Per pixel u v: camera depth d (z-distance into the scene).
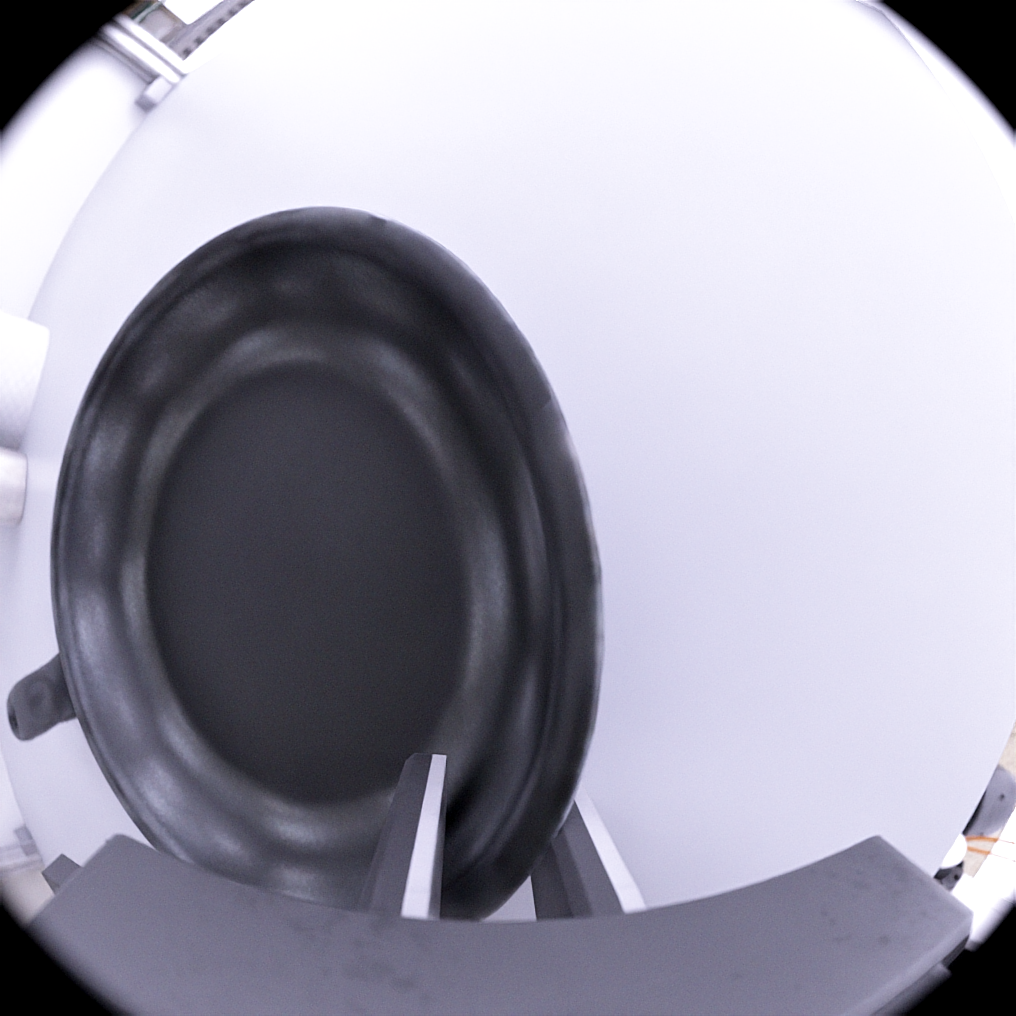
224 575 0.125
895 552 0.083
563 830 0.062
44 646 0.187
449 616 0.105
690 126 0.102
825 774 0.082
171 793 0.111
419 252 0.075
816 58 0.087
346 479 0.115
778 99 0.093
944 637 0.076
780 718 0.087
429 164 0.125
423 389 0.105
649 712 0.096
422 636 0.107
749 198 0.097
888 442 0.085
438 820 0.063
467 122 0.123
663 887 0.089
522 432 0.071
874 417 0.086
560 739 0.063
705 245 0.100
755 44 0.095
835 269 0.089
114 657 0.127
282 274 0.105
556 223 0.111
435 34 0.138
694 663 0.094
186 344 0.122
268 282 0.108
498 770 0.085
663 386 0.101
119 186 0.234
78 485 0.121
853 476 0.087
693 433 0.098
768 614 0.091
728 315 0.097
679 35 0.104
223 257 0.099
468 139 0.122
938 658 0.076
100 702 0.115
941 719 0.073
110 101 0.214
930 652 0.077
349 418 0.117
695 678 0.094
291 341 0.121
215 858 0.097
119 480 0.133
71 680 0.109
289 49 0.182
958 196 0.072
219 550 0.127
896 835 0.071
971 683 0.071
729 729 0.091
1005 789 0.293
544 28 0.121
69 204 0.265
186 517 0.134
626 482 0.102
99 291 0.196
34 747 0.210
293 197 0.142
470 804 0.088
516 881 0.062
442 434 0.105
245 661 0.121
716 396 0.097
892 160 0.081
